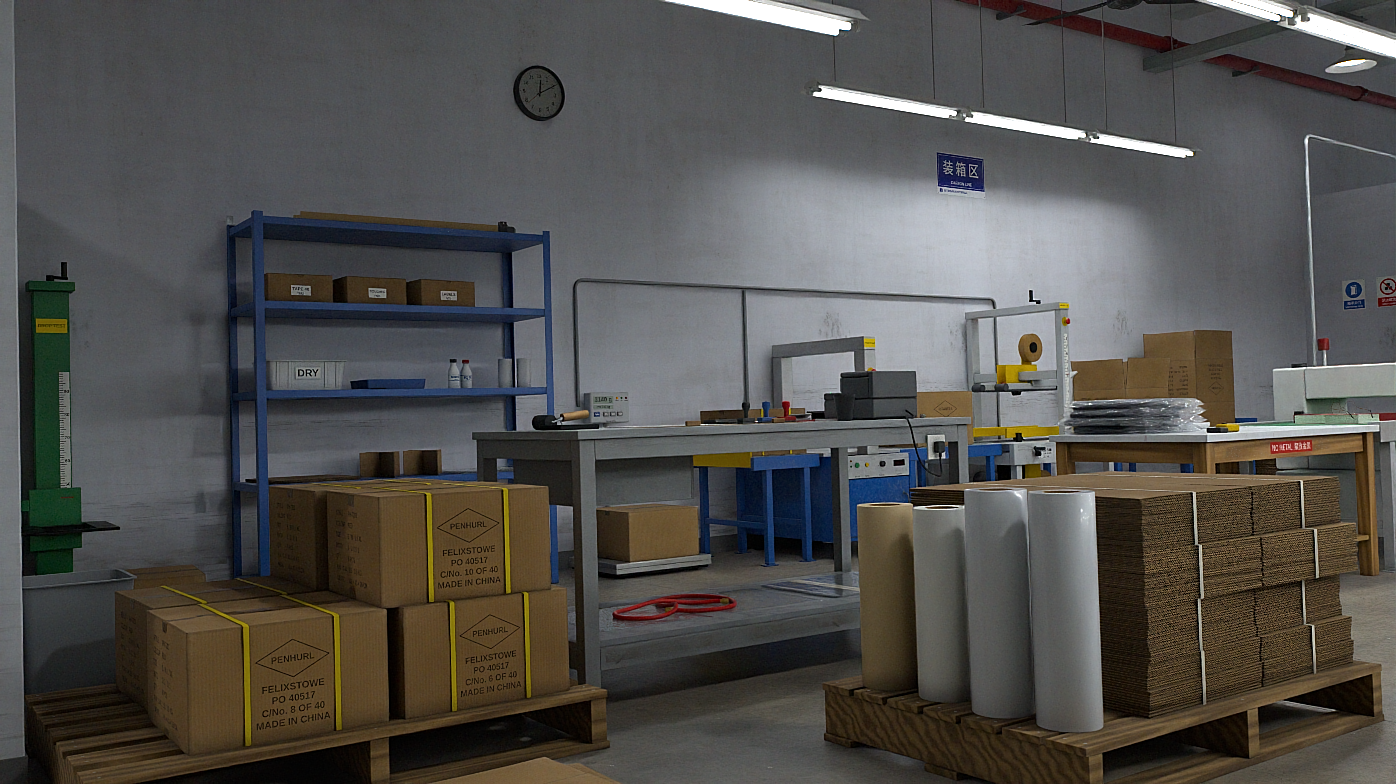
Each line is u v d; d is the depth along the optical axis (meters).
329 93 6.074
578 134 6.890
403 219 5.872
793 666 3.973
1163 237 10.063
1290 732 2.952
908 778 2.732
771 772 2.808
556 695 3.019
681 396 7.227
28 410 5.259
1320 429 5.330
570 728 3.120
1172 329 10.086
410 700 2.821
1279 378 6.752
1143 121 9.966
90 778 2.412
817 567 6.485
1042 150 9.217
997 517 2.681
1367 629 4.319
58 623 3.326
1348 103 11.902
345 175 6.105
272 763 3.004
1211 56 9.632
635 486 3.767
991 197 8.867
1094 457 5.322
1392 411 10.664
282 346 5.893
